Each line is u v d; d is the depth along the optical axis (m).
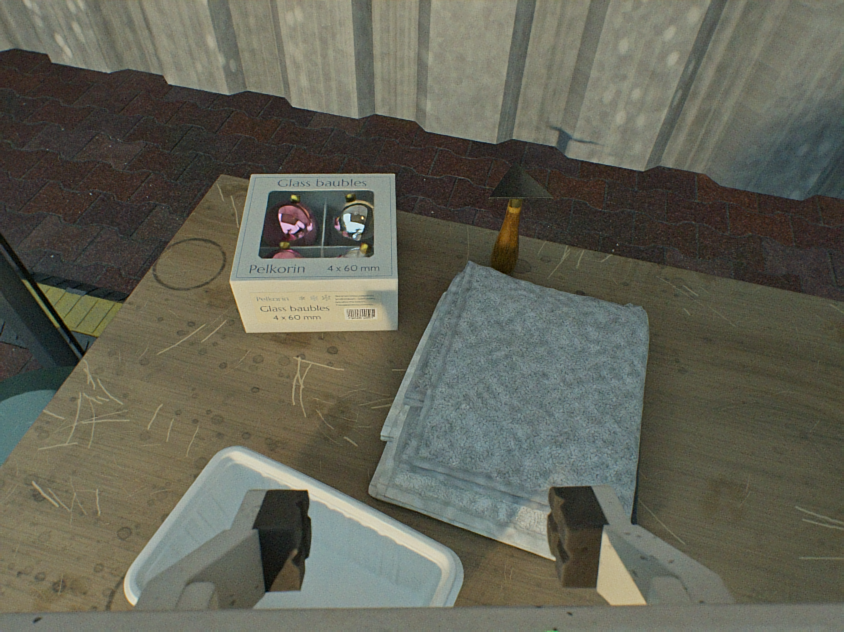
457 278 0.576
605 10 0.504
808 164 0.556
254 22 0.613
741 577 0.451
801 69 0.497
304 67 0.621
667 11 0.491
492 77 0.574
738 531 0.473
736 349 0.583
